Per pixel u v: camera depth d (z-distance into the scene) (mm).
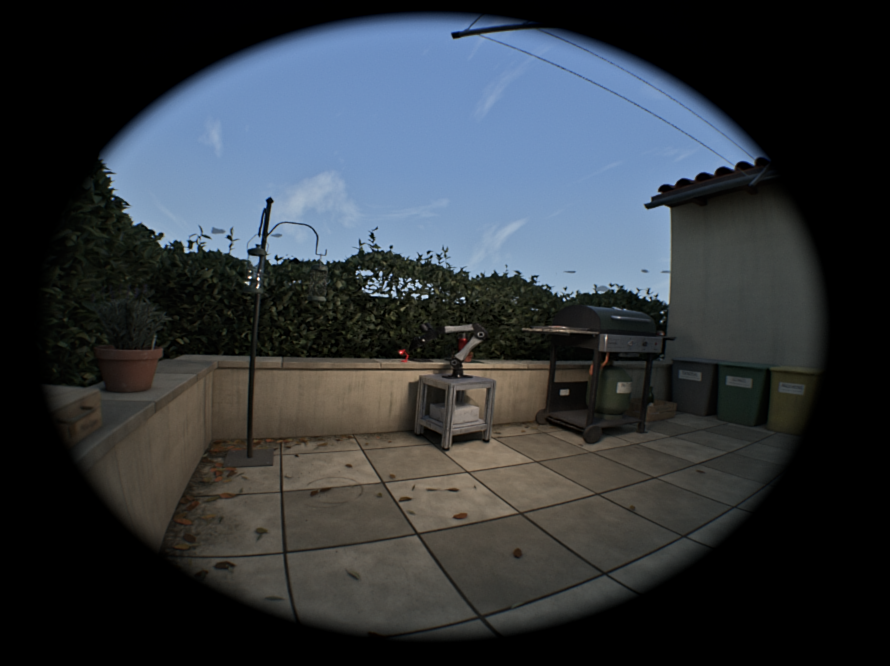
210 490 1194
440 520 1136
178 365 1450
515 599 737
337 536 995
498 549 971
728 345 3046
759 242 2793
